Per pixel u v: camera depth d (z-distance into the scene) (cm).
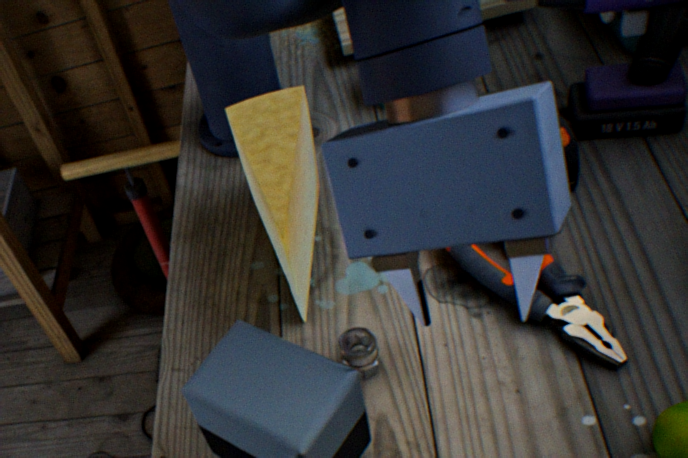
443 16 40.8
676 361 55.7
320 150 85.1
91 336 201.4
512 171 41.4
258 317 73.1
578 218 67.0
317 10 47.4
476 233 43.8
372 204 47.0
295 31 102.1
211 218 84.4
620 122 69.5
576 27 83.0
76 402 188.9
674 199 64.6
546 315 60.7
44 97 198.8
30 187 224.6
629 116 68.9
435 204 44.7
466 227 44.1
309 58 97.1
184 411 69.2
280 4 42.5
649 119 68.4
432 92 42.9
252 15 42.5
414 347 64.8
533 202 41.3
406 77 42.3
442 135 43.0
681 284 59.4
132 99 190.7
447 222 44.6
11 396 198.1
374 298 69.6
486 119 41.2
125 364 191.1
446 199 44.2
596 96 68.9
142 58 186.1
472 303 65.4
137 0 174.3
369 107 86.8
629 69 68.2
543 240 43.4
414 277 49.8
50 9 178.7
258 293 75.0
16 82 184.7
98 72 190.8
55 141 199.5
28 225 200.9
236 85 83.4
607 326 58.4
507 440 56.7
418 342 65.1
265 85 84.6
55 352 202.5
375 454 60.0
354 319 68.9
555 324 60.5
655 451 52.3
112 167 138.9
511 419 57.6
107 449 176.5
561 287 60.9
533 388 58.6
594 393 56.5
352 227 48.4
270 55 83.8
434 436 59.2
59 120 204.1
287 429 48.6
